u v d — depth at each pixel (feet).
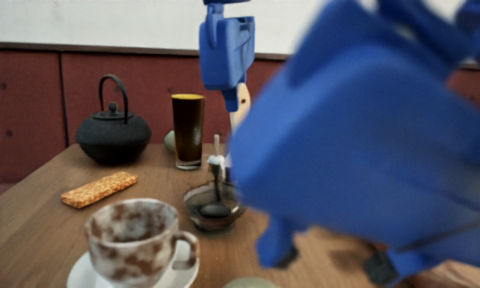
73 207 1.436
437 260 0.600
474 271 1.094
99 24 3.822
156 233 1.066
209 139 4.171
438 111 0.320
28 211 1.382
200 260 1.099
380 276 0.638
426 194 0.411
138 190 1.649
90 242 0.820
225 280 1.004
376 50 0.287
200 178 1.850
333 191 0.372
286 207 0.374
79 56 3.693
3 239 1.168
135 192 1.623
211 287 0.971
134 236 1.061
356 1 0.279
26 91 3.680
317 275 1.045
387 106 0.304
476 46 0.330
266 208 0.371
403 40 0.312
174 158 2.194
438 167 0.393
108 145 1.862
